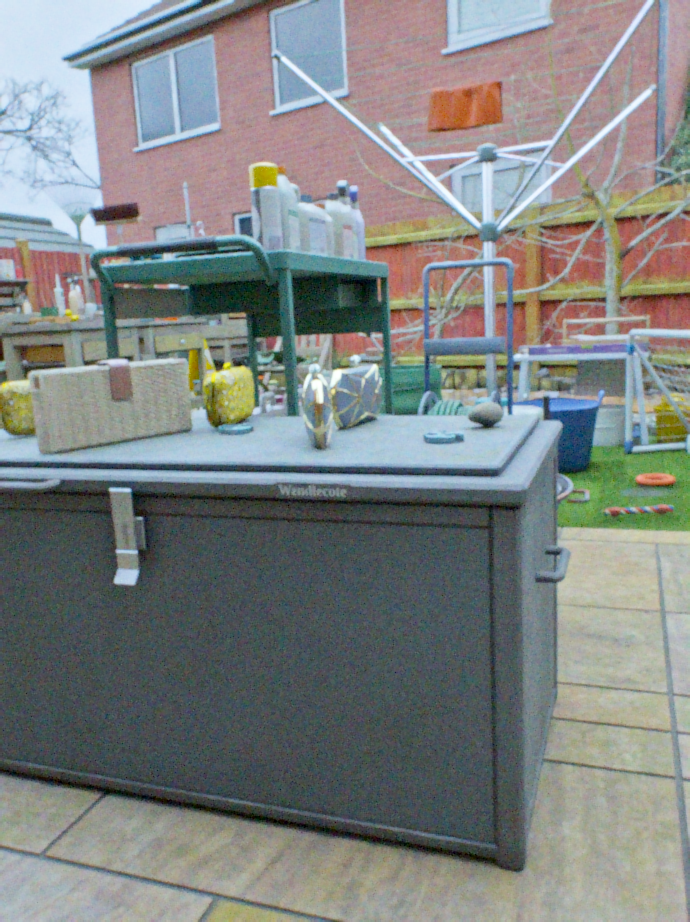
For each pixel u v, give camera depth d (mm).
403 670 1104
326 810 1192
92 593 1262
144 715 1275
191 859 1165
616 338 4157
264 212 1872
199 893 1101
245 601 1169
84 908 1079
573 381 6417
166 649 1234
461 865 1122
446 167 8905
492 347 2463
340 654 1132
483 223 3599
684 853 1129
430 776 1122
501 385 6921
